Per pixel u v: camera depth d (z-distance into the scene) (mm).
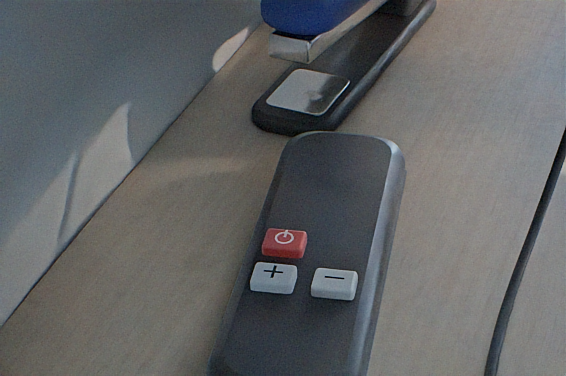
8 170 367
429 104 496
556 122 488
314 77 493
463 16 561
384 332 386
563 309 397
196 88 498
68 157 404
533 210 439
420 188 448
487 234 427
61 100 388
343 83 490
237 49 533
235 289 375
